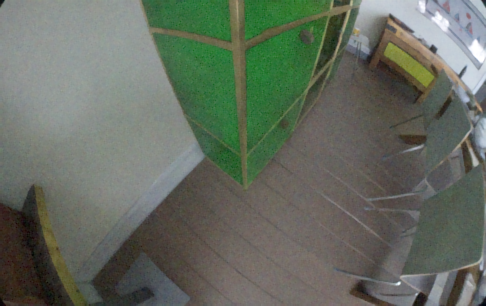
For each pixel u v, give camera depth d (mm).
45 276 108
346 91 1417
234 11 177
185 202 953
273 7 217
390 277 607
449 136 351
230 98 362
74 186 406
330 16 434
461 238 121
